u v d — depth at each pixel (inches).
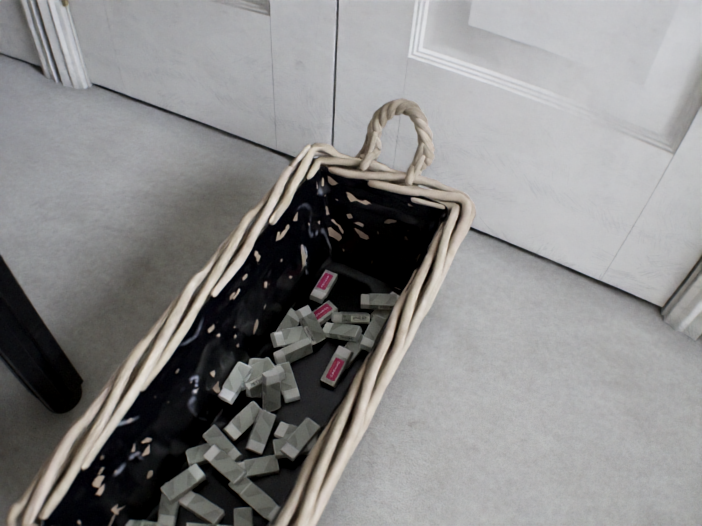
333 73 28.29
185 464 21.83
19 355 19.53
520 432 24.33
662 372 26.38
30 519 14.82
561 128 24.27
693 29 18.55
